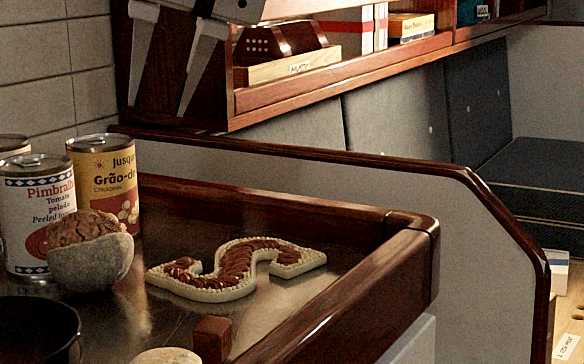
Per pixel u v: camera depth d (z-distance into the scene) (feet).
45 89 3.657
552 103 9.388
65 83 3.760
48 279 2.644
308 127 5.384
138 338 2.237
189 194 3.196
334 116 5.704
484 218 3.196
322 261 2.727
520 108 9.579
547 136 9.507
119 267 2.454
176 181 3.259
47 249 2.479
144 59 1.864
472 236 3.239
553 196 7.490
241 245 2.797
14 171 2.544
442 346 3.424
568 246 7.549
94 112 3.949
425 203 3.302
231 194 3.108
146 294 2.521
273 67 4.431
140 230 3.065
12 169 2.622
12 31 3.458
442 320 3.394
